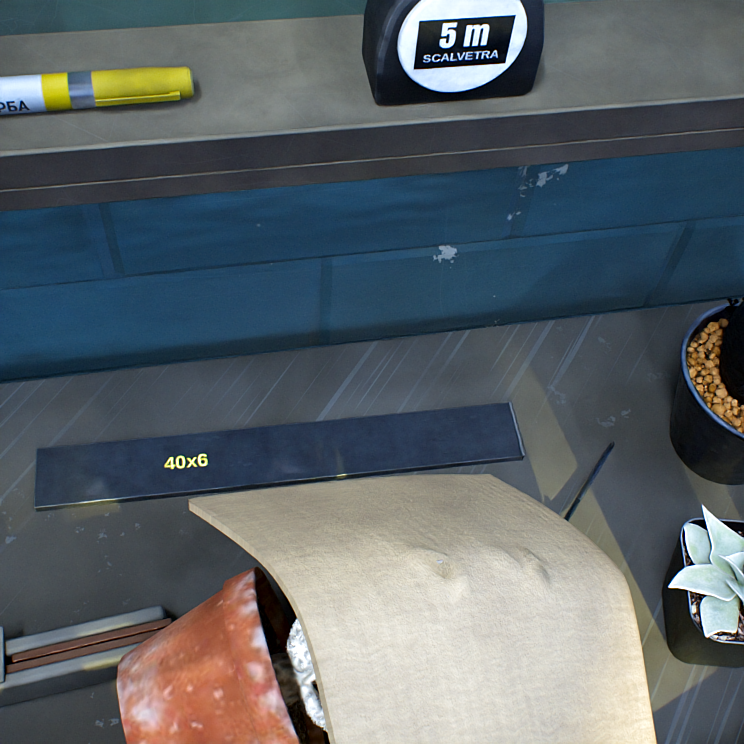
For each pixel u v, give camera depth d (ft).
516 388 2.164
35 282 1.990
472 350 2.212
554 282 2.343
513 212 2.109
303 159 1.297
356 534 1.496
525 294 2.361
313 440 2.032
